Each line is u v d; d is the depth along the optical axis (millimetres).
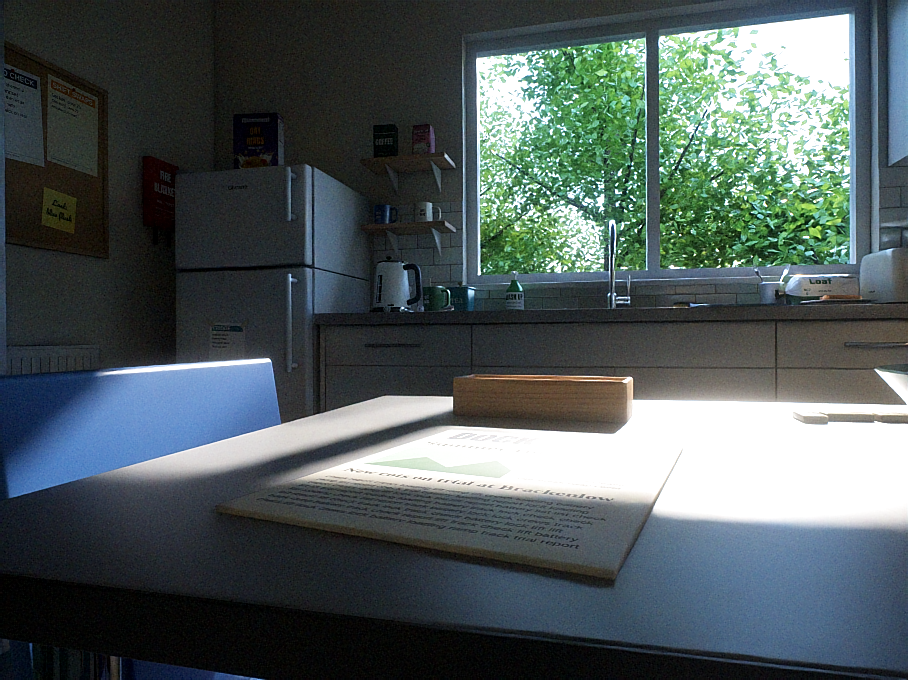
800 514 307
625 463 416
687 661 172
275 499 328
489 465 412
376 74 2711
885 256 1928
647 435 556
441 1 2635
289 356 2067
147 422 571
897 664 166
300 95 2805
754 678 168
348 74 2745
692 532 281
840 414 641
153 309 2519
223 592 217
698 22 2442
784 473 399
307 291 2121
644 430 586
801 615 196
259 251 2157
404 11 2677
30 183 1961
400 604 207
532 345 1967
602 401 640
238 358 2181
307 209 2121
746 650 175
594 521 286
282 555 254
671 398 1863
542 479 371
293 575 233
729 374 1821
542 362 1960
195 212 2221
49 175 2029
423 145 2520
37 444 457
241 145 2430
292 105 2815
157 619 216
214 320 2205
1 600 234
